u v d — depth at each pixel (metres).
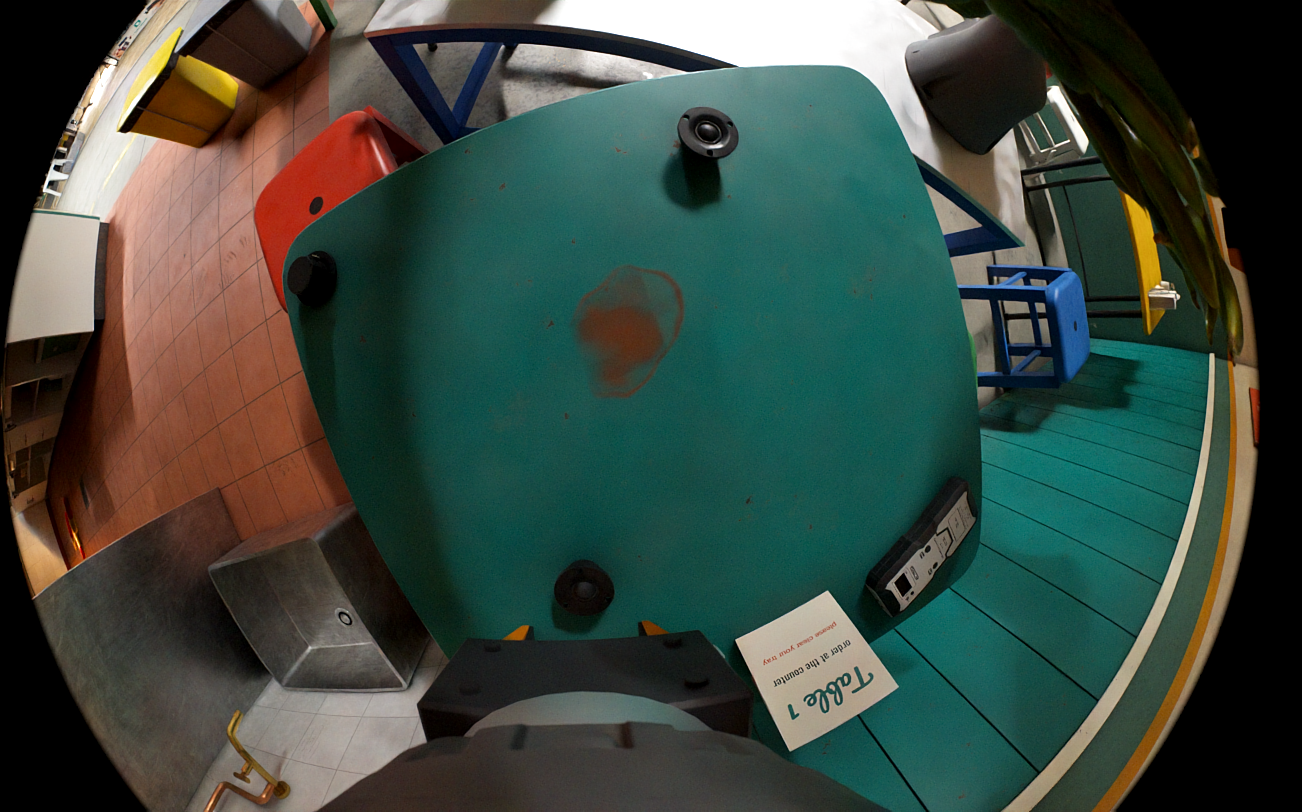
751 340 0.305
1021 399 1.067
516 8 0.357
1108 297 0.782
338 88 0.793
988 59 0.262
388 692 0.775
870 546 0.347
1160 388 0.488
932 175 0.467
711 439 0.313
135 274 0.719
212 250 0.809
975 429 0.345
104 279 0.641
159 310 0.787
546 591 0.318
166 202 0.707
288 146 0.802
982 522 0.689
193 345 0.845
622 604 0.327
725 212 0.289
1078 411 0.779
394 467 0.292
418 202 0.264
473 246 0.275
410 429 0.289
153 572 0.490
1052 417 0.854
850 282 0.307
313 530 0.739
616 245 0.286
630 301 0.293
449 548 0.305
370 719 0.666
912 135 0.434
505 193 0.272
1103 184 0.693
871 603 0.360
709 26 0.386
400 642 0.845
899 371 0.323
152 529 0.545
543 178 0.273
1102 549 0.365
